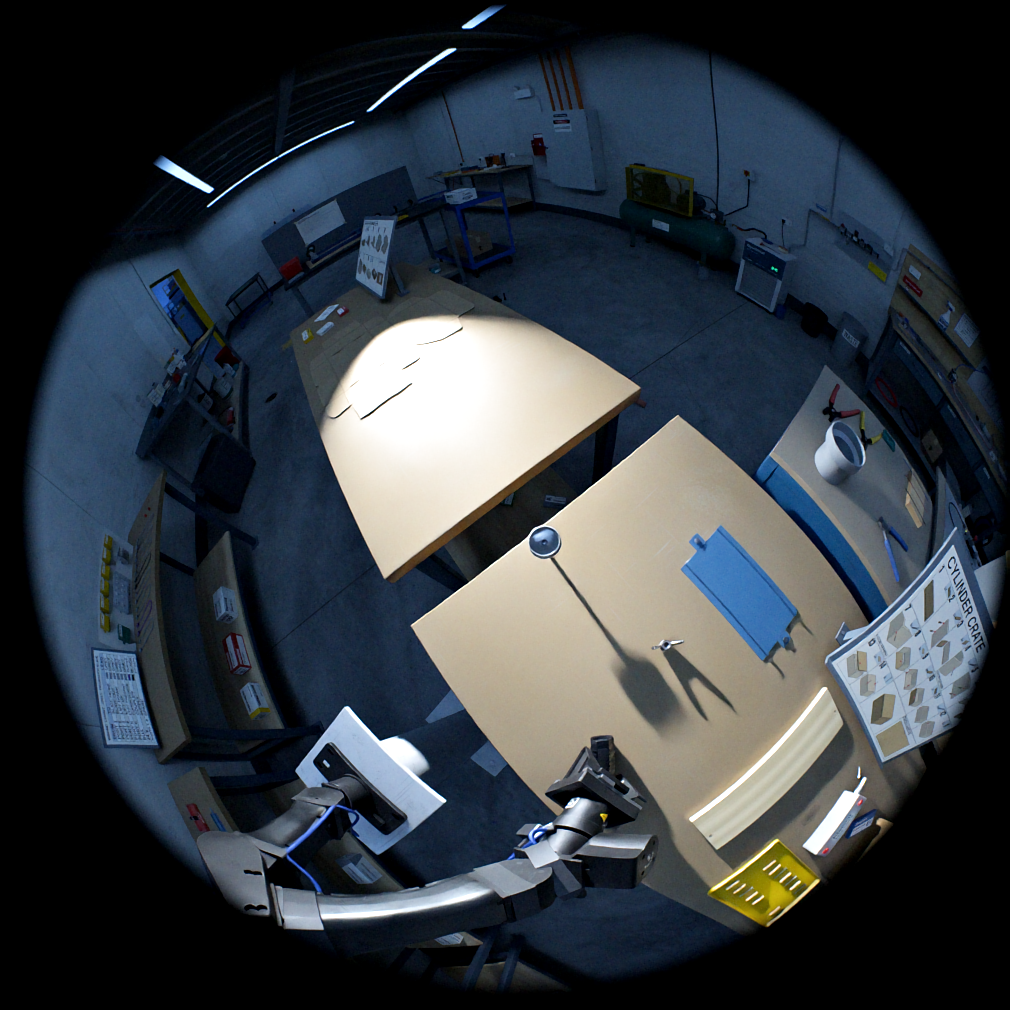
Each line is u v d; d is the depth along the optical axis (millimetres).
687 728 371
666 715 388
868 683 231
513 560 539
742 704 365
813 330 1776
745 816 244
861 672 250
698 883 181
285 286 1734
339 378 864
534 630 483
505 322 841
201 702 934
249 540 1693
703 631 434
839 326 1499
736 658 402
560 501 1245
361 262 1084
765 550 466
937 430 807
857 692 249
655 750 366
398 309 997
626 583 492
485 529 1256
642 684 418
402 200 2109
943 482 328
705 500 527
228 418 2121
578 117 1666
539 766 384
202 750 675
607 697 419
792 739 293
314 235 1881
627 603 478
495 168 2931
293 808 193
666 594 472
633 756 368
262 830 109
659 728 381
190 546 1621
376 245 930
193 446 2171
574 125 1824
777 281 1706
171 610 1118
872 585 373
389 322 963
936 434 804
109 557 580
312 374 917
